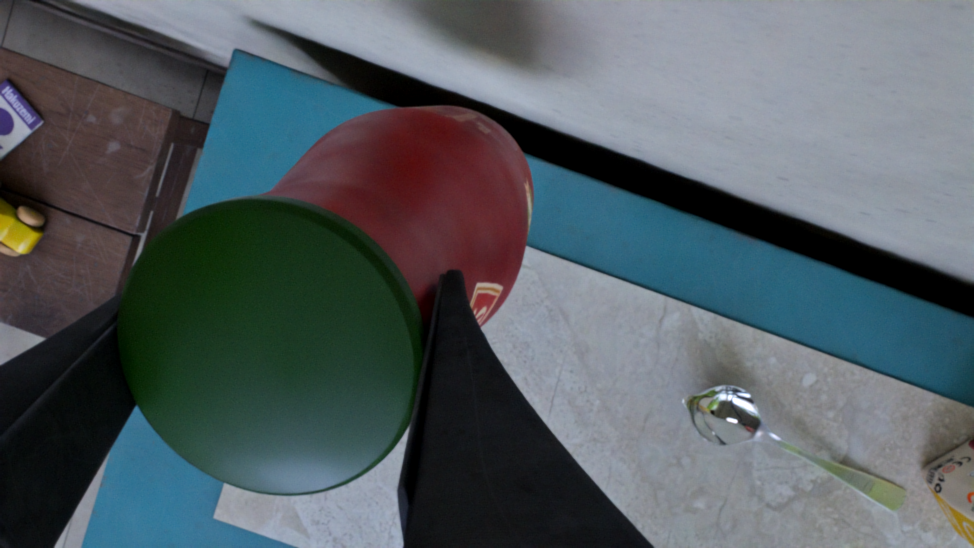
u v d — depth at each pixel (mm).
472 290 165
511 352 501
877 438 506
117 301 124
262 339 112
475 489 79
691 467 510
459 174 178
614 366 502
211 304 111
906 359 501
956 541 514
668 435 507
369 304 109
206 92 1327
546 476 81
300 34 487
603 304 497
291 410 115
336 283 108
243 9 467
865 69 183
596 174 719
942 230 357
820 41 175
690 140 363
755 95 242
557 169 488
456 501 78
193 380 115
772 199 460
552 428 507
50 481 101
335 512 516
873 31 159
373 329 110
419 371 113
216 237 109
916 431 505
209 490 517
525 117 496
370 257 108
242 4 447
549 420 507
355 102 484
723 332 498
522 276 495
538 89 374
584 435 508
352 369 111
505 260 193
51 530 101
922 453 507
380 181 149
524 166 276
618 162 558
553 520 75
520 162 266
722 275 495
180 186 1204
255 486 121
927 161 245
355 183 142
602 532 73
